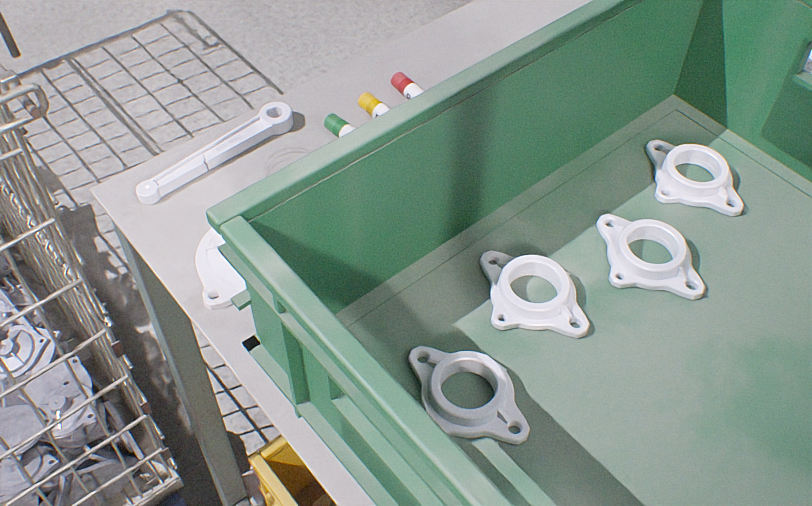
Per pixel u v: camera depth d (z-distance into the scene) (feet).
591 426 1.762
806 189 2.203
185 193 2.242
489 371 1.795
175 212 2.198
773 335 1.913
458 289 1.987
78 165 5.982
